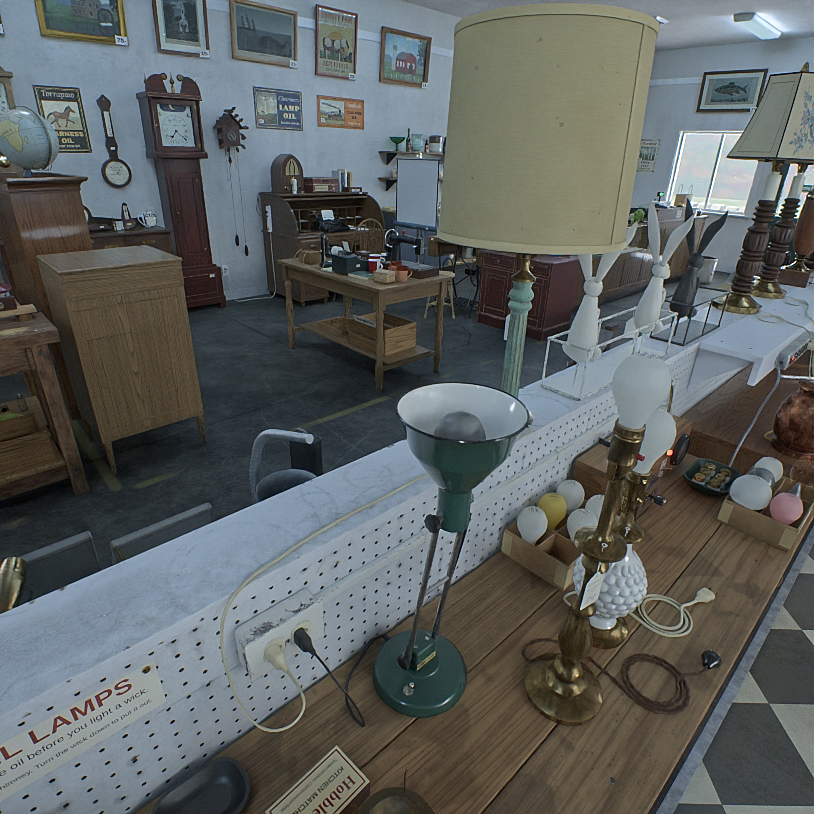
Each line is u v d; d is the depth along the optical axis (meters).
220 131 5.158
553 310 4.781
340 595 0.763
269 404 3.480
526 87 0.657
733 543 1.104
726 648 0.859
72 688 0.498
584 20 0.617
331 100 5.929
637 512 1.145
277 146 5.691
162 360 2.634
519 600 0.949
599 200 0.715
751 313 1.807
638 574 0.805
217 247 5.630
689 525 1.157
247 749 0.694
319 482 0.808
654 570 1.026
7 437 2.445
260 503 0.756
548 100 0.656
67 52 4.180
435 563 0.921
